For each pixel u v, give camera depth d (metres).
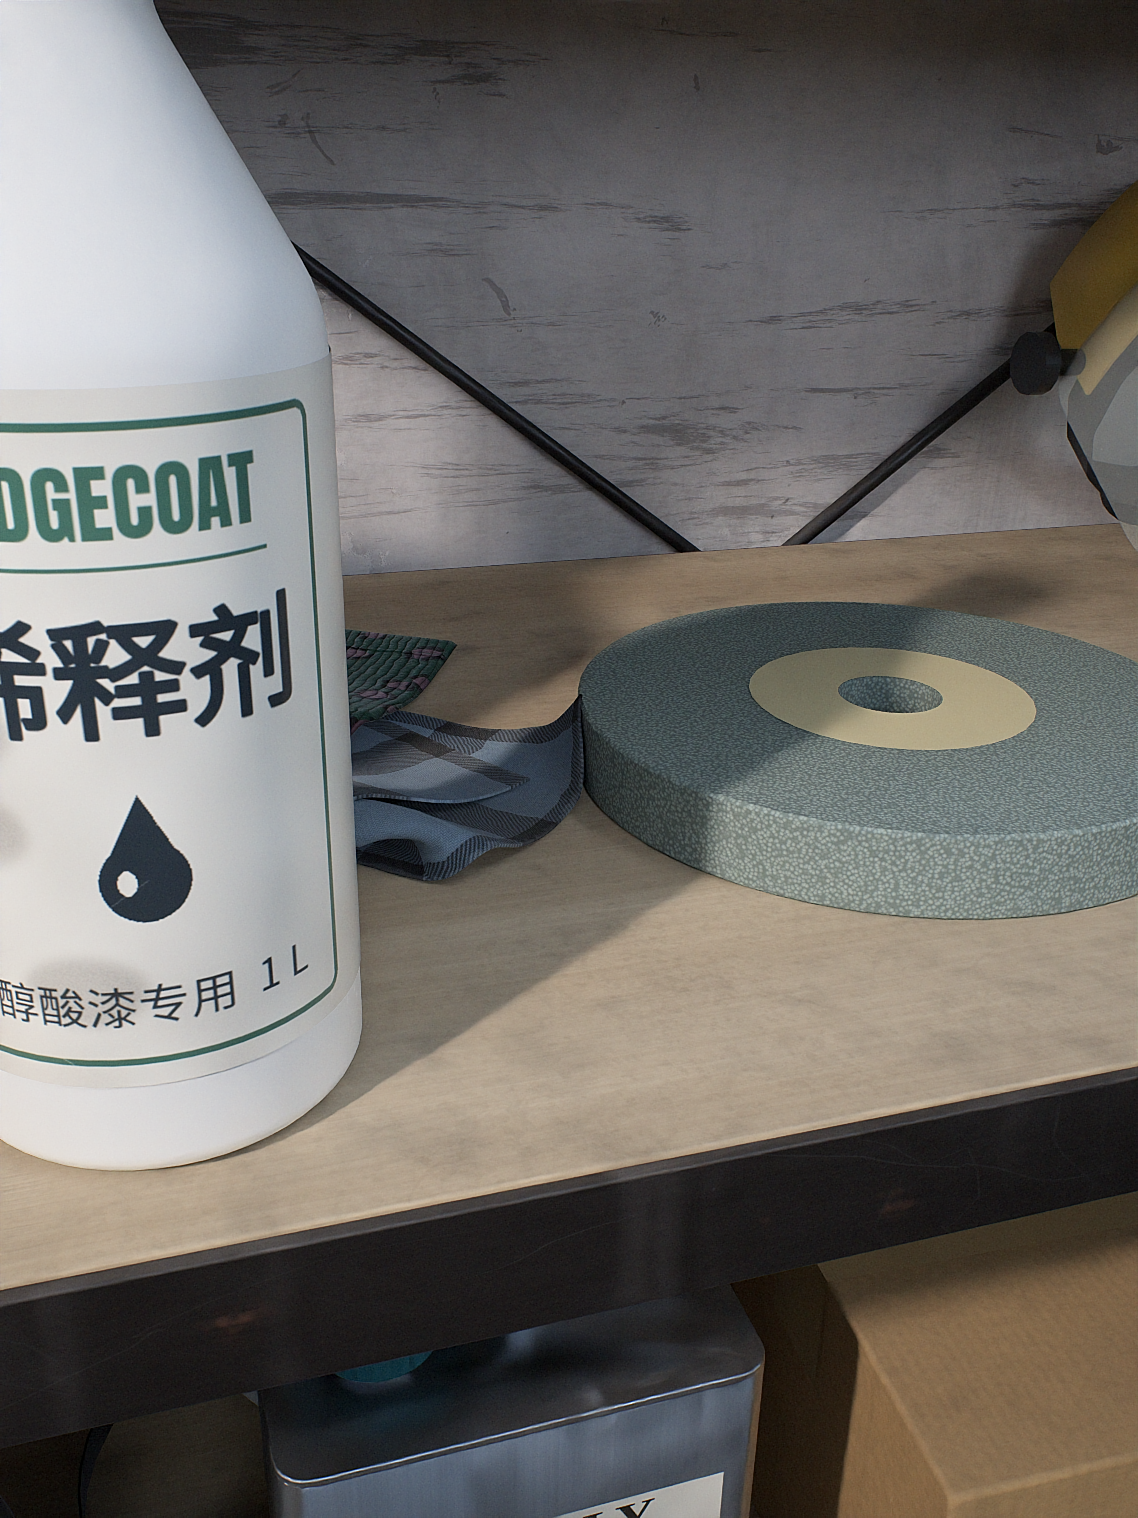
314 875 0.269
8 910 0.248
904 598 0.631
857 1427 0.574
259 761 0.249
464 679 0.527
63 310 0.208
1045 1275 0.595
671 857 0.399
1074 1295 0.585
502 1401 0.467
